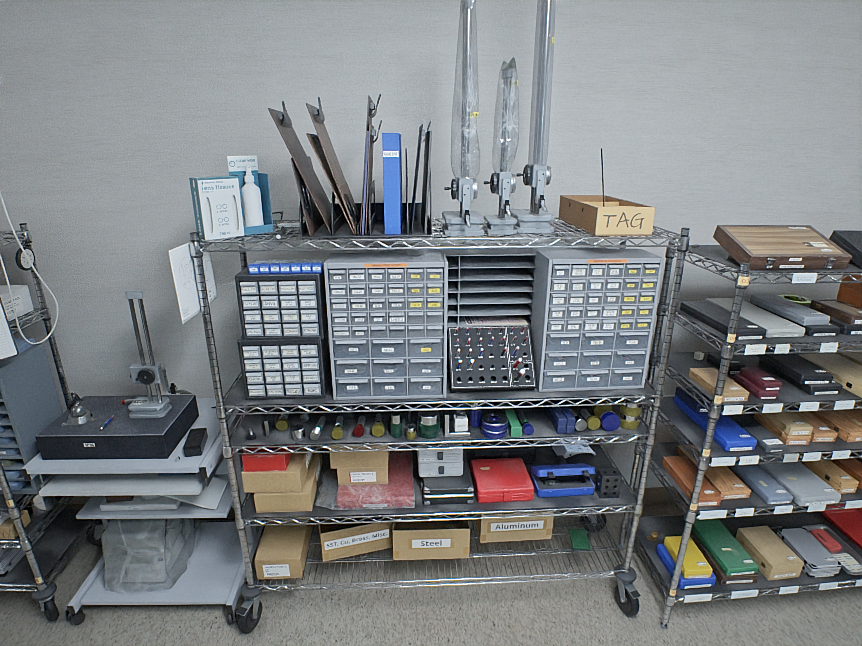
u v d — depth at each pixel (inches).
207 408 82.71
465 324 73.18
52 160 76.20
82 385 89.05
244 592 74.69
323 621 77.86
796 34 75.12
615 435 69.20
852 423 70.19
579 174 80.95
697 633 74.90
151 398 72.52
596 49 74.82
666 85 76.95
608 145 79.63
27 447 69.69
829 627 74.70
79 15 69.80
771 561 75.81
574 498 74.86
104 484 69.61
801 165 82.00
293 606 80.46
